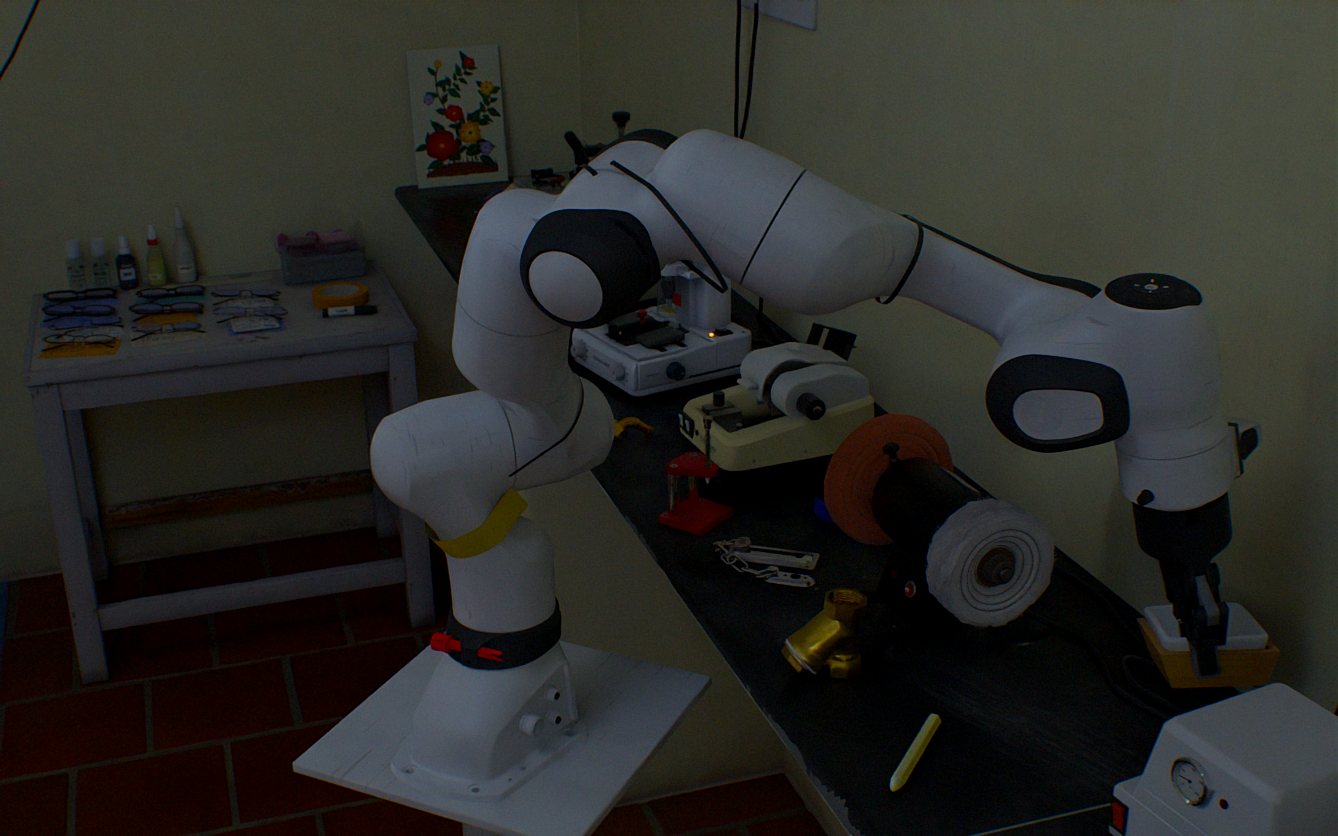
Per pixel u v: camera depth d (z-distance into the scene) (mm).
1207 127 1397
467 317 1412
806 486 1900
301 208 3305
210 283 3214
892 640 1558
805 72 2231
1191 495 1211
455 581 1597
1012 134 1716
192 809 2627
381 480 1510
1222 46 1363
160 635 3169
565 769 1610
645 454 1997
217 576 3402
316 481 3484
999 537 1426
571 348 2259
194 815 2611
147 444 3388
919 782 1337
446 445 1495
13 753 2787
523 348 1413
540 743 1636
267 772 2723
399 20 3226
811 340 2110
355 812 2613
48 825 2591
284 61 3184
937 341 1951
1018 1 1668
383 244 3390
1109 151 1546
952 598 1431
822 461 1892
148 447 3391
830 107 2165
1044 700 1453
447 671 1612
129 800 2652
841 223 1224
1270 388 1363
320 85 3224
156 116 3144
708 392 2197
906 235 1279
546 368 1446
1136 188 1511
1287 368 1338
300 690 2968
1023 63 1675
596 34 3225
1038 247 1696
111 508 3360
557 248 1248
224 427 3429
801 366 1954
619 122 2853
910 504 1514
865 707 1446
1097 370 1185
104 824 2592
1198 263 1435
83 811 2625
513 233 1346
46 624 3217
